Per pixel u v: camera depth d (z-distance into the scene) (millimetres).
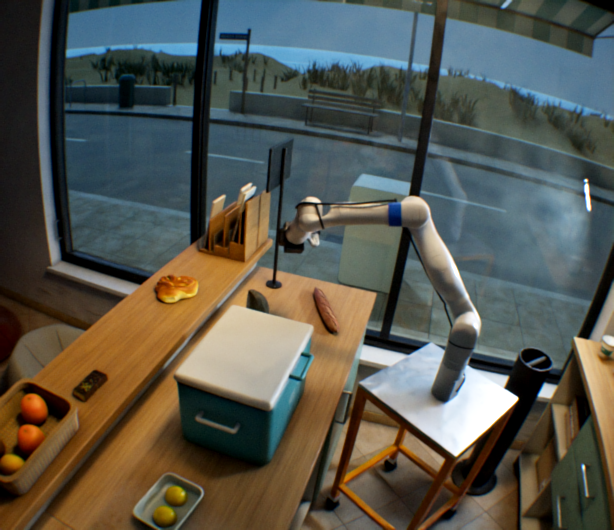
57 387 1070
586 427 1418
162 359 1258
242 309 1347
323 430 1268
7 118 2392
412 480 2111
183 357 1494
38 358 2210
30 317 2948
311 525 1836
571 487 1343
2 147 2504
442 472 1335
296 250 1577
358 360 2099
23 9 2023
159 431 1185
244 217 1780
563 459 1523
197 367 1094
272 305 1844
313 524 1842
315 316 1803
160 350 1284
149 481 1022
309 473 1120
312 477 1766
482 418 1435
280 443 1207
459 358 1425
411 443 2352
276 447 1175
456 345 1409
